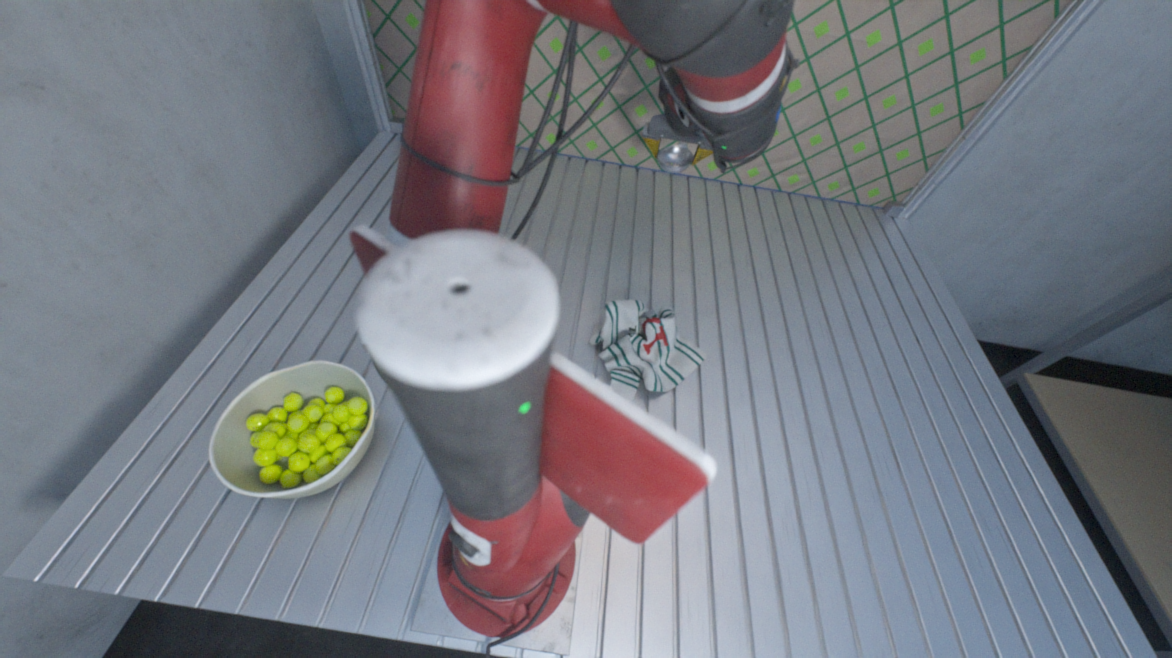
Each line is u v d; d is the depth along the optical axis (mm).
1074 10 929
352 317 908
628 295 1044
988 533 768
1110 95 1240
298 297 925
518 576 455
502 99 352
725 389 908
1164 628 1348
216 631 1245
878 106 1157
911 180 1307
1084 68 1200
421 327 157
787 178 1353
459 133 345
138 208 960
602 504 282
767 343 996
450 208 373
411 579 632
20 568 591
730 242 1209
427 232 382
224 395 773
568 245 1139
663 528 714
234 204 1206
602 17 283
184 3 978
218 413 752
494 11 315
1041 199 1505
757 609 656
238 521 654
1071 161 1394
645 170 1383
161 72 957
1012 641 666
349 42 1434
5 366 785
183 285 1099
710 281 1095
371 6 1121
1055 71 1215
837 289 1135
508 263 182
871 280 1174
